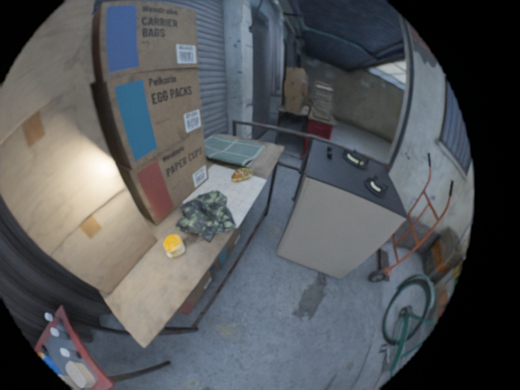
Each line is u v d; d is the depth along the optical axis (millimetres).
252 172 834
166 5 191
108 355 429
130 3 110
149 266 441
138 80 298
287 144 2988
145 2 138
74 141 188
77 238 236
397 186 827
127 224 381
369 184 609
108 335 588
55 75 84
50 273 312
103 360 361
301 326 730
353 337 497
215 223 543
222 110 1734
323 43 2105
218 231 550
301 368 449
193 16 288
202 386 403
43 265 284
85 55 118
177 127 503
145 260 457
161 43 283
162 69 342
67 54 78
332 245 820
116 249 355
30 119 75
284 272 1102
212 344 694
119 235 360
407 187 739
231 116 1858
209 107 1505
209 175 826
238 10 847
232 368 538
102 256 310
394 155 677
